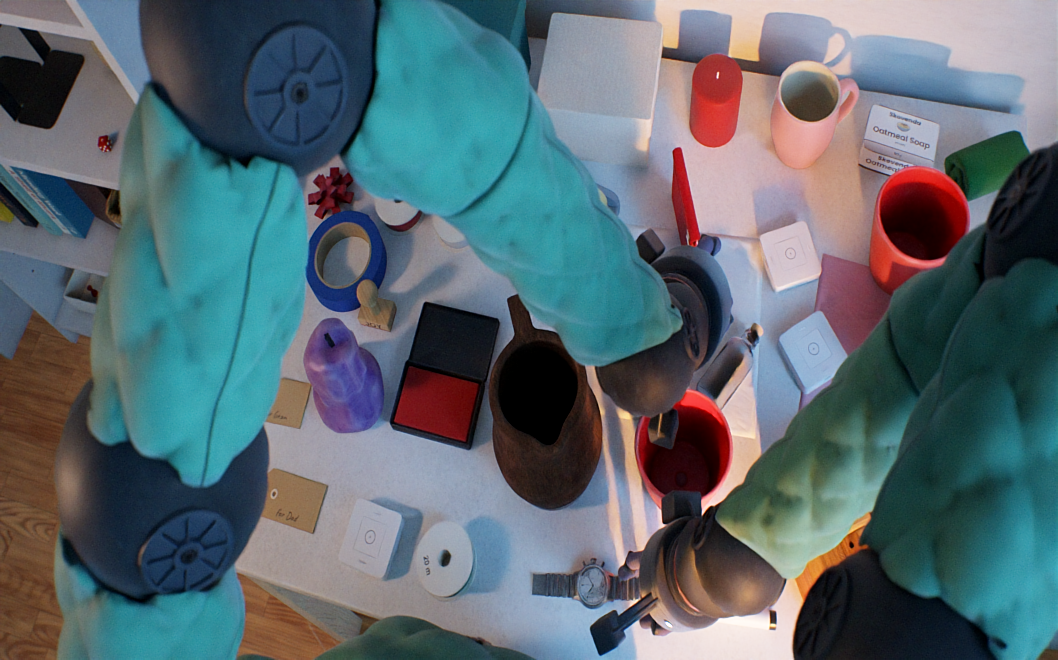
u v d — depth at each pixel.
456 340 1.073
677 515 0.797
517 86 0.406
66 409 1.977
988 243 0.416
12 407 1.997
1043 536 0.360
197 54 0.309
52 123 1.361
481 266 1.111
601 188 1.080
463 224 0.430
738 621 0.901
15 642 1.788
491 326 1.074
